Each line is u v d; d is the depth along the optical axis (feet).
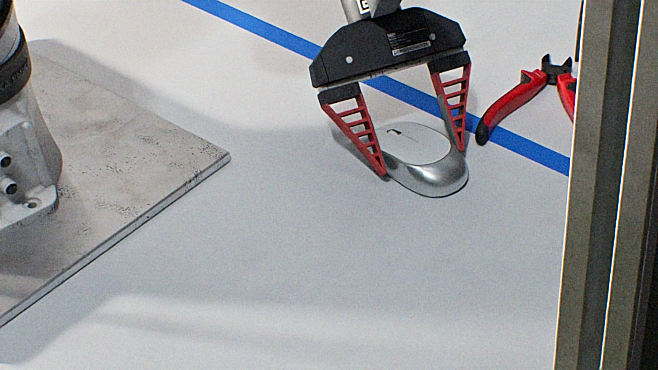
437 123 4.790
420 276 4.251
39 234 4.384
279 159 4.676
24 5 5.398
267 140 4.751
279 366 4.001
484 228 4.398
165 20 5.295
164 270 4.303
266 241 4.385
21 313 4.187
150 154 4.655
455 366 3.981
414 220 4.435
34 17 5.336
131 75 5.046
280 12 5.311
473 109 4.841
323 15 5.287
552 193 4.509
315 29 5.222
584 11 1.968
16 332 4.131
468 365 3.983
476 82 4.953
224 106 4.896
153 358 4.039
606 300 2.270
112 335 4.110
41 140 4.434
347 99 4.565
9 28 4.232
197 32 5.231
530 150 4.669
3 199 4.421
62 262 4.288
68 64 5.107
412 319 4.121
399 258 4.311
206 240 4.397
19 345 4.092
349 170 4.623
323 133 4.769
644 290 2.162
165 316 4.160
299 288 4.229
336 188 4.559
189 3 5.373
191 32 5.232
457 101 4.877
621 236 2.136
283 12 5.310
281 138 4.757
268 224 4.442
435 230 4.398
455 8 5.295
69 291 4.249
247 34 5.211
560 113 4.810
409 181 4.507
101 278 4.286
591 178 2.116
